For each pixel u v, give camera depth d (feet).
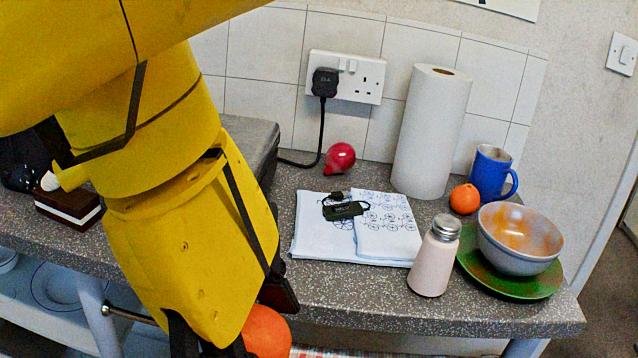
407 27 2.467
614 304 6.070
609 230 3.019
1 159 1.869
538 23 2.374
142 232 0.585
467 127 2.741
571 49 2.421
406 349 3.853
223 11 0.341
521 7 2.325
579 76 2.502
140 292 0.671
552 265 1.981
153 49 0.329
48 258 1.711
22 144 1.821
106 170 0.544
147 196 0.615
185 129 0.573
